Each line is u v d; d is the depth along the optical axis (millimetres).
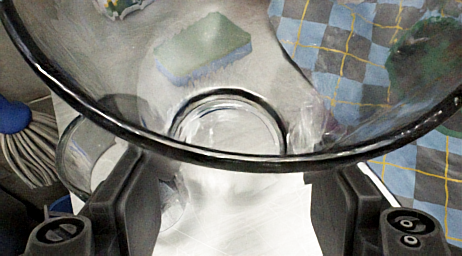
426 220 82
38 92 785
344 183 93
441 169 359
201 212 353
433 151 368
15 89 755
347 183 93
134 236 95
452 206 340
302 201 353
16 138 739
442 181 352
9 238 899
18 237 943
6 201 951
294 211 349
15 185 1015
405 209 84
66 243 75
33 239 76
